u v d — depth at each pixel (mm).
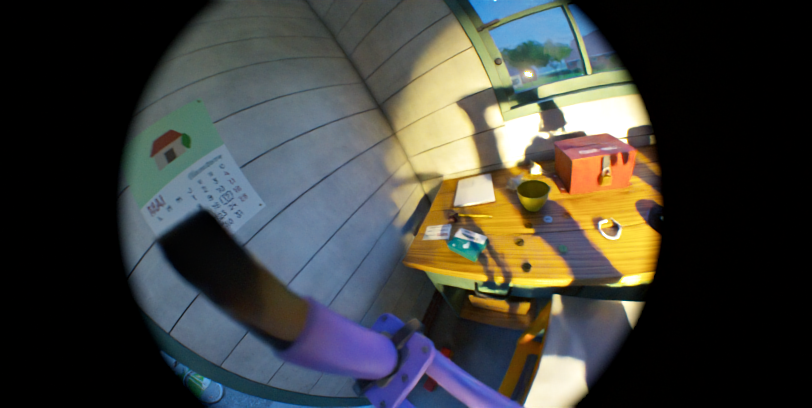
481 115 504
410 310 741
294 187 406
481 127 537
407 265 483
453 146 667
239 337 208
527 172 465
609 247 118
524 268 242
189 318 125
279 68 346
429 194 954
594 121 218
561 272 178
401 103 652
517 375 309
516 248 292
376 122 696
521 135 455
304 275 394
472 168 684
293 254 381
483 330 688
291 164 401
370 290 567
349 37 492
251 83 285
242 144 291
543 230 272
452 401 399
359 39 487
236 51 215
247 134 299
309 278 404
